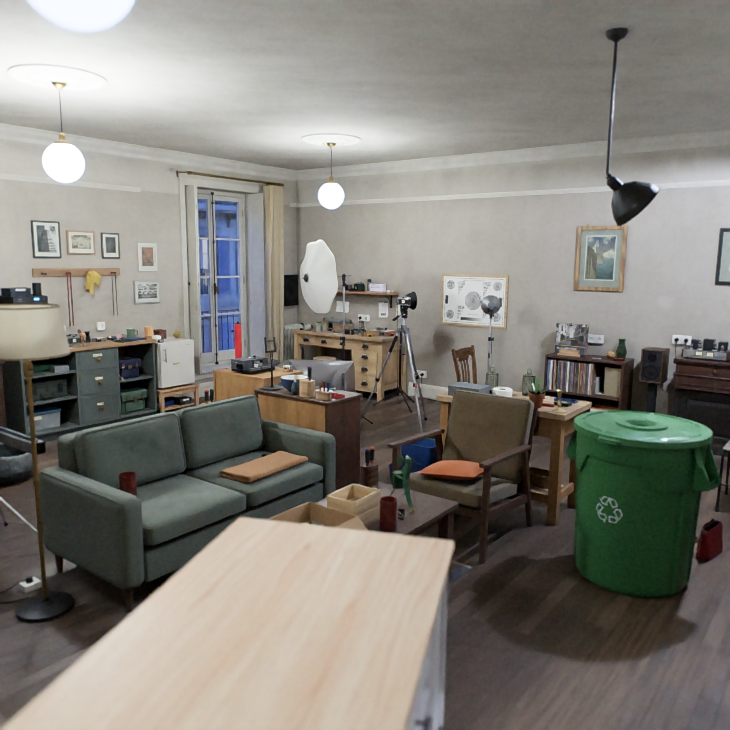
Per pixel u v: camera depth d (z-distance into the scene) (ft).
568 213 22.732
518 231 23.909
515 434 13.919
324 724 3.860
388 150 23.760
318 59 12.892
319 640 4.704
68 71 13.749
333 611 5.091
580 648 9.798
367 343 26.413
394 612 5.086
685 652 9.724
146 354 23.161
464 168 24.901
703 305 20.538
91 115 18.295
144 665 4.397
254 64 13.272
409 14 10.459
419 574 5.700
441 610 6.091
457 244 25.473
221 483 12.765
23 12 10.542
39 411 20.356
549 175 22.971
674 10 10.180
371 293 27.356
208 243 27.429
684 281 20.782
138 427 12.300
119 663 4.416
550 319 23.586
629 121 18.369
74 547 11.095
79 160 14.519
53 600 10.816
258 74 13.999
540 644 9.892
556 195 22.908
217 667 4.384
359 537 6.440
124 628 4.830
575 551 12.579
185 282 25.723
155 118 18.610
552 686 8.919
